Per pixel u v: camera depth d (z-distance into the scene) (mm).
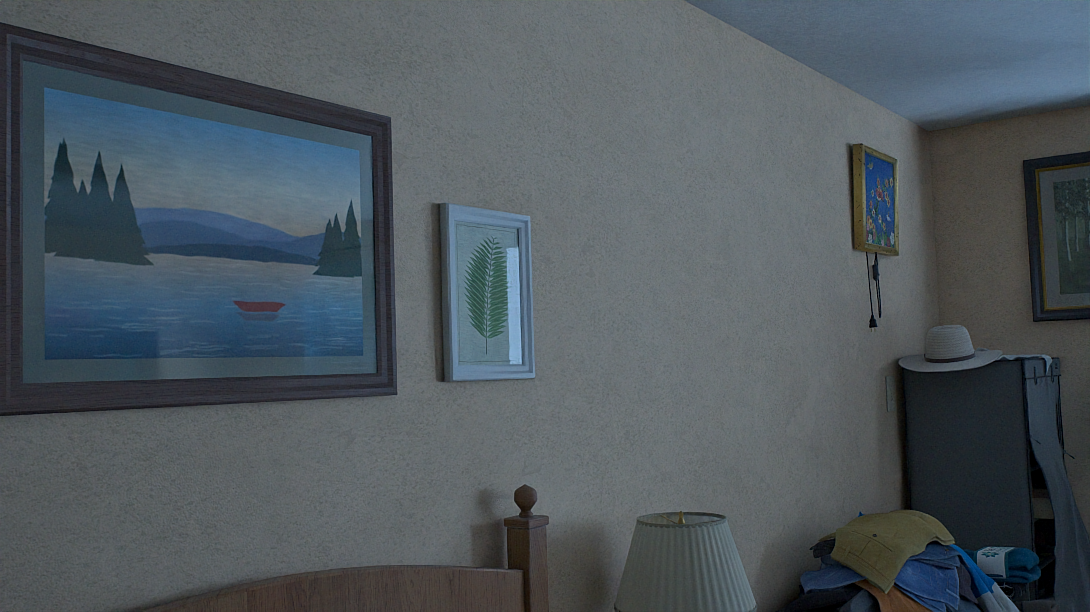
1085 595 3753
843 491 3518
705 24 2930
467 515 2002
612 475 2409
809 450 3314
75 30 1428
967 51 3395
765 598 2997
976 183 4437
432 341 1955
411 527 1879
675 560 2155
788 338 3241
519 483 2134
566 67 2367
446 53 2040
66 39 1391
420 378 1923
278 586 1546
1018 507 3704
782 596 3088
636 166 2583
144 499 1464
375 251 1832
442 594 1825
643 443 2525
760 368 3069
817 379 3402
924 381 3919
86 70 1418
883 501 3818
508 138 2180
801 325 3328
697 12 2896
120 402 1418
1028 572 3592
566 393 2285
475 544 2015
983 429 3782
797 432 3249
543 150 2276
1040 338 4266
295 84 1731
